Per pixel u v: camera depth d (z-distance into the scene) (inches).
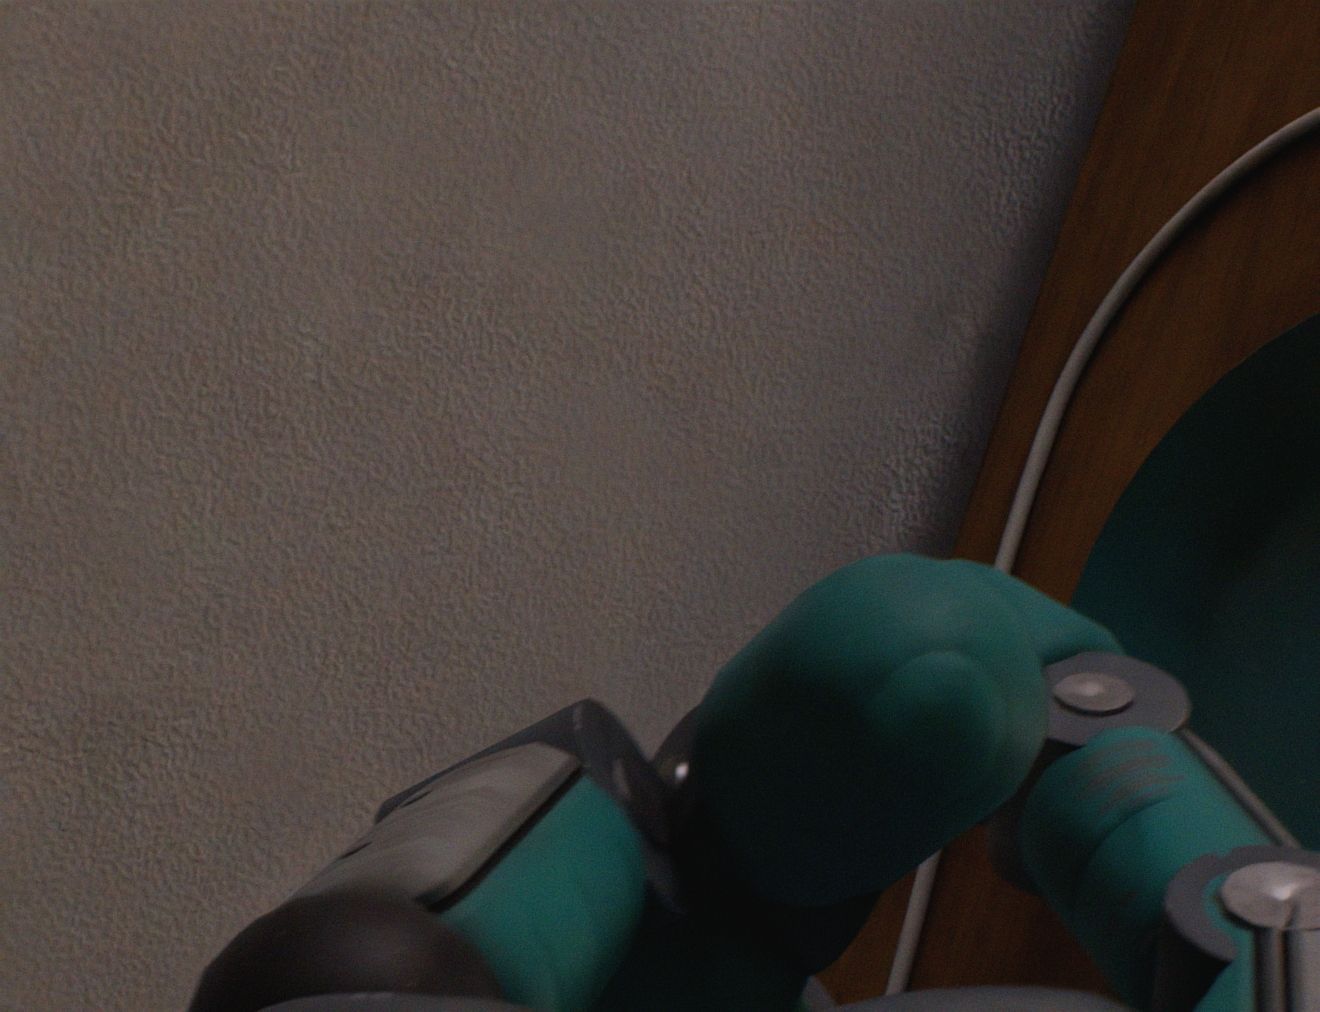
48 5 17.70
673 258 20.65
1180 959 8.45
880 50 21.46
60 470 18.19
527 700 20.48
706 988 8.42
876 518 22.09
